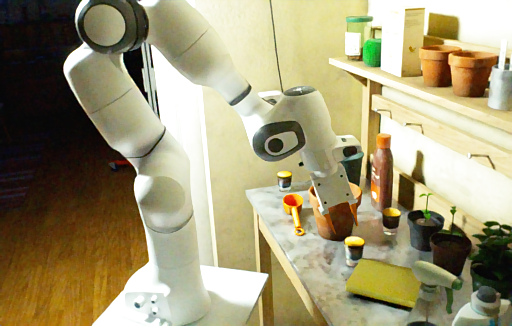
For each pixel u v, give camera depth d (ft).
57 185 12.891
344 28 5.186
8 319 7.819
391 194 4.619
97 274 8.898
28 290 8.534
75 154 15.141
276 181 5.579
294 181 5.647
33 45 18.779
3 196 12.335
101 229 10.503
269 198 5.072
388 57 4.138
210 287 3.964
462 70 3.210
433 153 4.420
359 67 4.446
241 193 5.502
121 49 2.764
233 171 5.381
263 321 5.738
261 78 5.110
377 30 4.843
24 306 8.115
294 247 4.150
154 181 2.970
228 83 3.420
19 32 18.493
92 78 2.908
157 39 2.930
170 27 2.885
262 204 4.948
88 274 8.913
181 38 2.909
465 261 3.838
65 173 13.674
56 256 9.550
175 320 3.514
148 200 2.972
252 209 5.613
